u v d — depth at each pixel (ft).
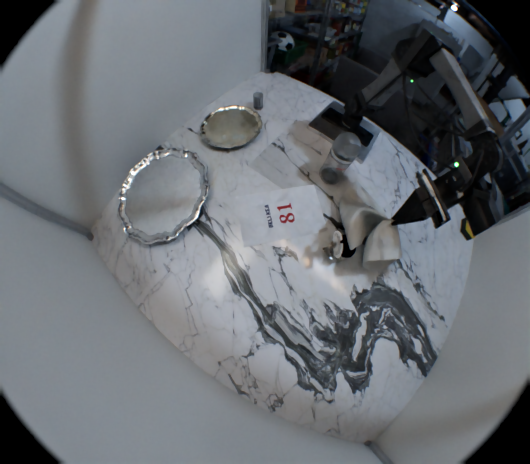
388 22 4.253
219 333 1.354
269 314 1.403
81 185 1.204
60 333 0.466
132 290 1.417
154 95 1.317
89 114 0.888
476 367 0.588
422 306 1.389
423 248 1.549
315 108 1.991
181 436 0.490
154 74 1.140
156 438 0.388
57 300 0.598
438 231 1.602
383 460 0.553
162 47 0.968
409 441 0.579
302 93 2.071
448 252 1.536
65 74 0.458
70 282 0.818
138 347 0.943
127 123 1.286
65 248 0.997
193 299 1.421
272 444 0.726
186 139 1.834
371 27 5.264
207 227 1.579
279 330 1.369
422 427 0.617
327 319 1.391
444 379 0.885
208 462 0.390
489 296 0.922
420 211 0.849
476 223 0.599
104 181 1.442
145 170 1.659
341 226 1.597
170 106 1.572
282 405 1.176
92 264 1.245
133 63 0.891
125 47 0.712
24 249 0.509
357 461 0.609
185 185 1.611
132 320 1.153
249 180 1.699
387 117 4.112
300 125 1.897
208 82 1.717
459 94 0.440
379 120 4.401
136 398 0.550
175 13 0.737
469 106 0.414
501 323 0.568
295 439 0.862
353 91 4.194
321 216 1.610
